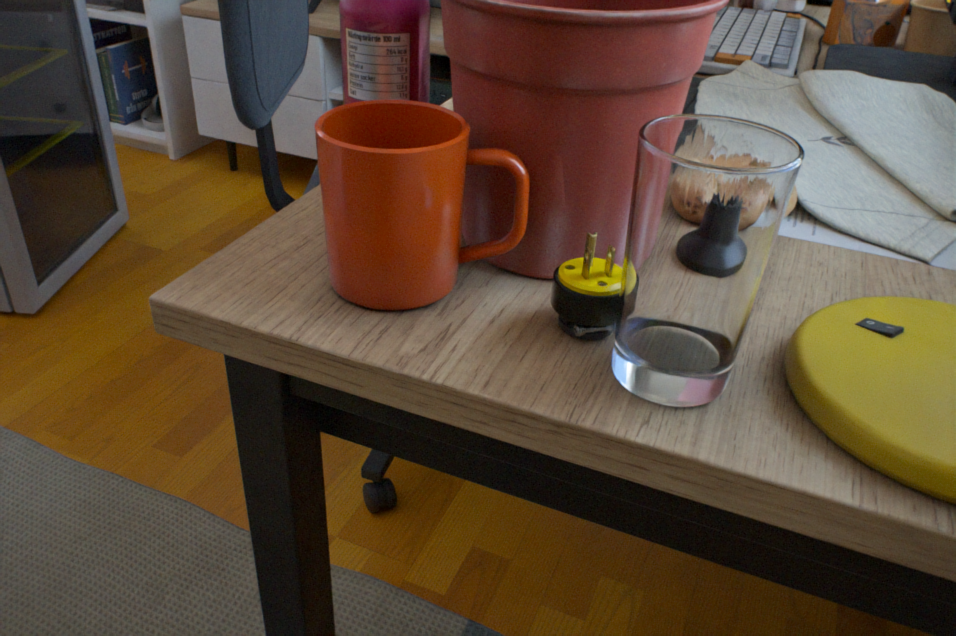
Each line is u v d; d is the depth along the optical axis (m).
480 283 0.482
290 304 0.454
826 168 0.647
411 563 1.226
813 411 0.376
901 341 0.403
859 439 0.355
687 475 0.365
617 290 0.417
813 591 0.451
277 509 0.541
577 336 0.434
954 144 0.706
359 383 0.421
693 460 0.360
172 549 1.222
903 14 1.000
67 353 1.644
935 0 0.995
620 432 0.372
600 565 1.236
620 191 0.455
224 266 0.488
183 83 2.469
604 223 0.465
